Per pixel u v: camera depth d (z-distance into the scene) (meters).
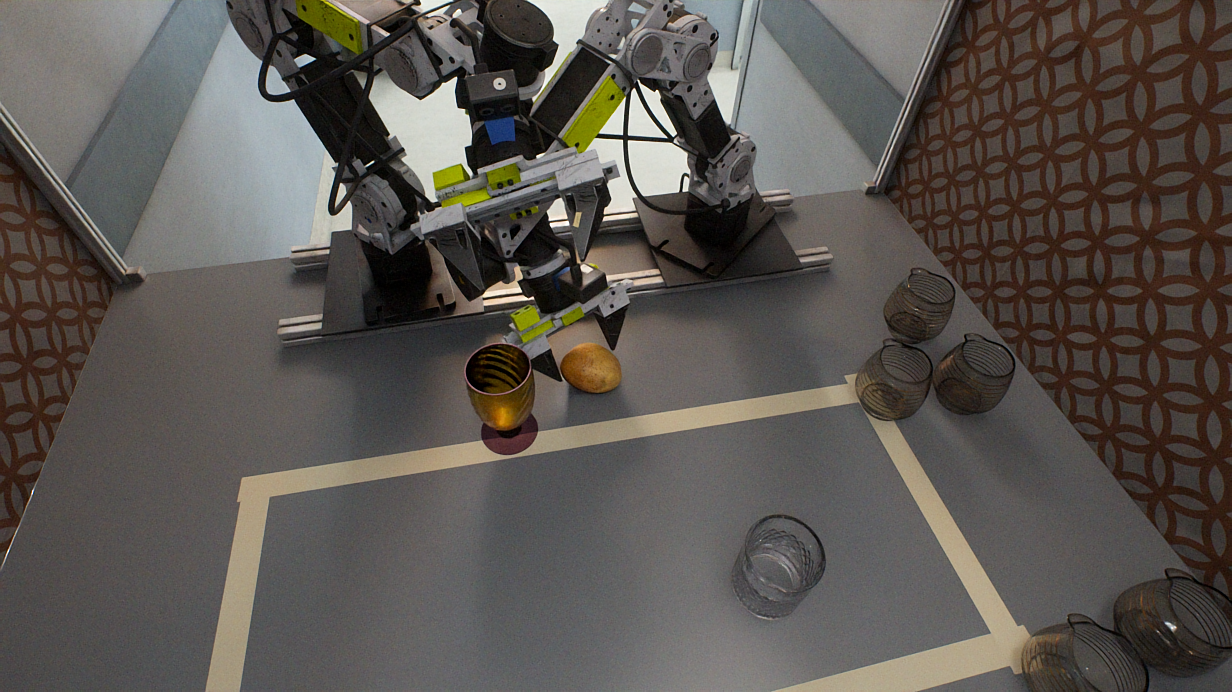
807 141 1.658
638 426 0.836
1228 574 0.690
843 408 0.865
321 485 0.767
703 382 0.887
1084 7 0.754
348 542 0.722
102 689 0.619
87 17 1.112
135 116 1.193
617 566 0.713
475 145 0.600
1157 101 0.689
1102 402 0.809
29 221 0.813
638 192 0.834
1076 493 0.791
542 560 0.715
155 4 1.355
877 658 0.658
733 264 0.995
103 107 1.122
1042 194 0.850
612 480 0.783
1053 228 0.841
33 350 0.786
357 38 0.621
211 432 0.811
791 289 1.014
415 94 0.638
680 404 0.861
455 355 0.905
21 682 0.621
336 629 0.661
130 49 1.234
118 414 0.824
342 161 0.629
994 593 0.706
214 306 0.953
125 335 0.911
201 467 0.778
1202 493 0.704
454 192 0.587
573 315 0.791
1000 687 0.644
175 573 0.694
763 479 0.790
